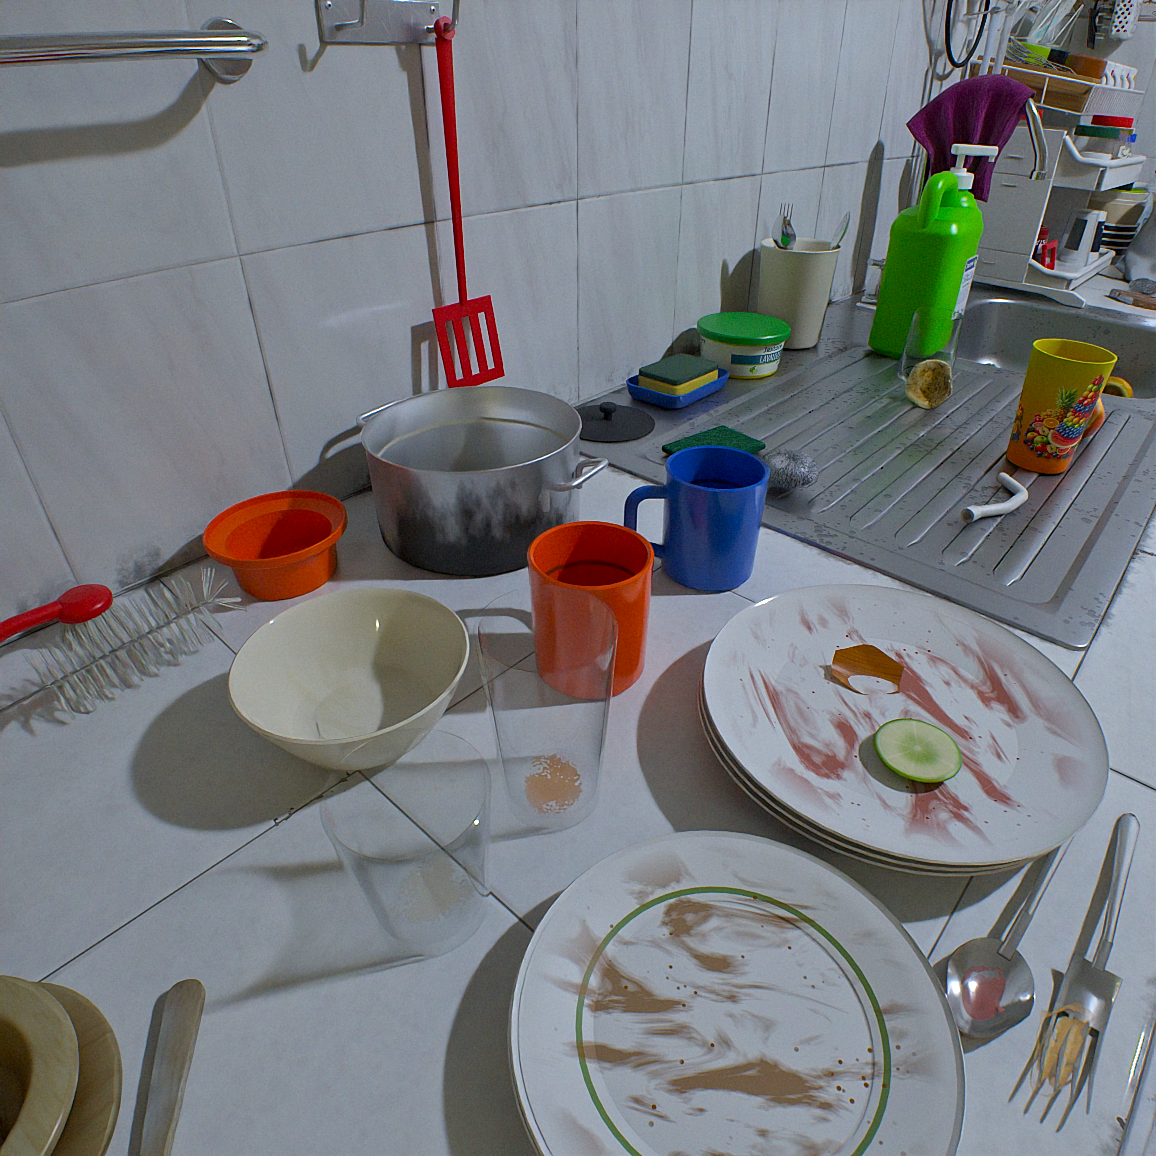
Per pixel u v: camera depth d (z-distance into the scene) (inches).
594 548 20.37
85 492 21.95
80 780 17.36
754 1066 11.70
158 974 13.50
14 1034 11.34
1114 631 21.94
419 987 13.42
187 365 22.79
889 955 12.89
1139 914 14.31
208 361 23.23
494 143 27.86
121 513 23.02
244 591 23.91
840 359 43.05
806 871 14.29
